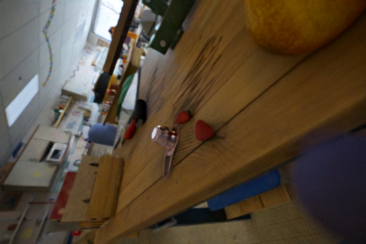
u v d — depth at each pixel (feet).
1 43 6.647
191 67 1.022
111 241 1.581
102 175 1.657
